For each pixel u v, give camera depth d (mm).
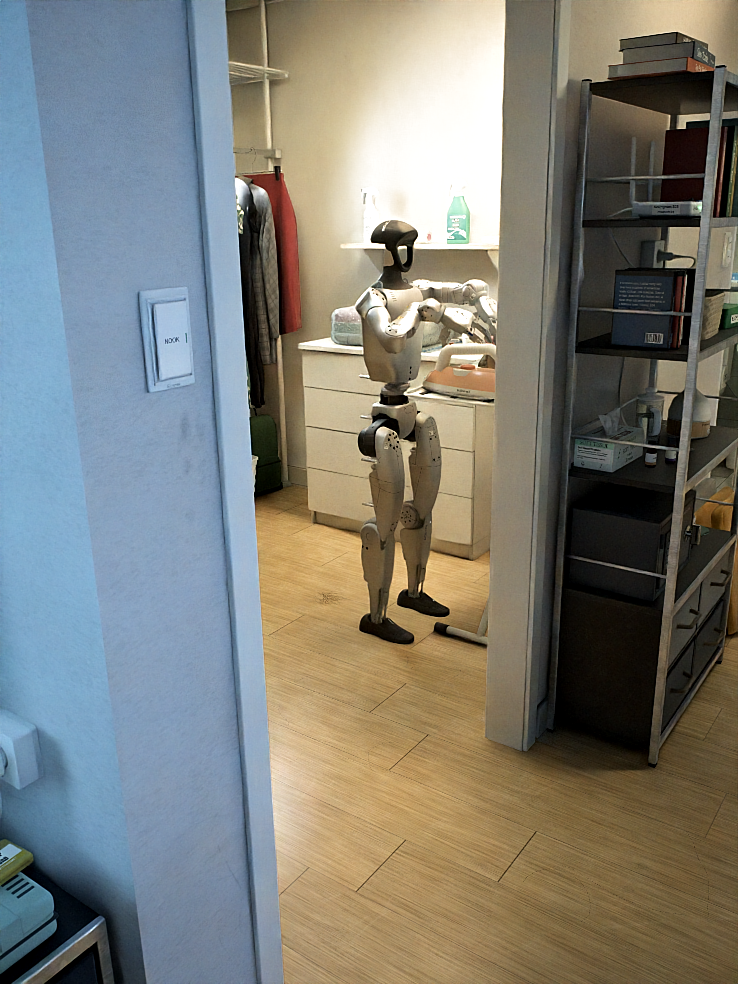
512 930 1680
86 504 984
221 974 1340
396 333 2385
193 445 1105
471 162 3489
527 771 2159
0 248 952
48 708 1158
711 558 2344
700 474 2042
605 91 1841
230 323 1106
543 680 2284
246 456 1173
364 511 3710
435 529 3514
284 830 1967
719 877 1802
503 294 1935
